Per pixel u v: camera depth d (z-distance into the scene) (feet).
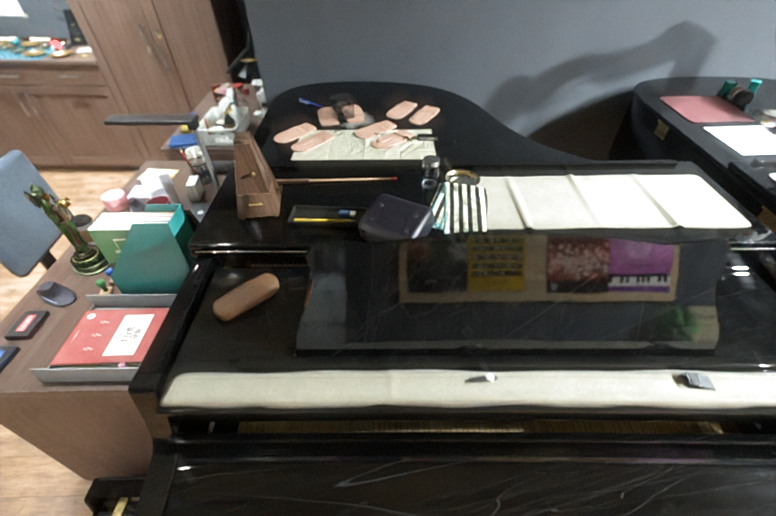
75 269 4.474
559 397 2.485
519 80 6.426
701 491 2.672
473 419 2.687
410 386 2.562
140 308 4.069
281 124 5.180
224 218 3.576
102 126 9.804
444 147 4.688
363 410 2.518
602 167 4.172
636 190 3.843
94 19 8.204
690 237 3.332
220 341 2.839
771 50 6.157
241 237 3.378
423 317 2.583
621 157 6.168
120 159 10.385
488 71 6.331
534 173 4.099
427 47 6.092
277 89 6.523
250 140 3.234
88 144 10.131
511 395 2.491
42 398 3.568
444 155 4.547
